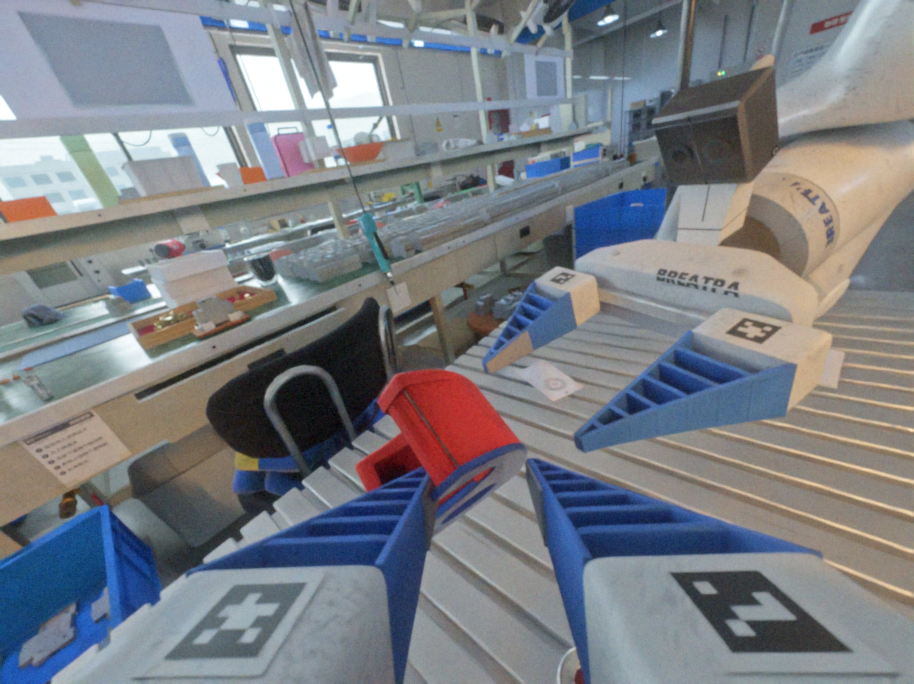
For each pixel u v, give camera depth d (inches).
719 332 5.79
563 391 17.61
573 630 2.81
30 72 37.93
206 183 55.83
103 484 52.84
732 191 6.81
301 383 18.59
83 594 24.87
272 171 51.30
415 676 9.09
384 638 2.33
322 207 193.56
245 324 33.62
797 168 7.61
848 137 7.93
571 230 89.14
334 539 2.93
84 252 43.41
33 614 23.26
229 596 2.25
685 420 5.49
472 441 4.41
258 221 171.70
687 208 7.64
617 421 5.51
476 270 57.91
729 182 6.72
